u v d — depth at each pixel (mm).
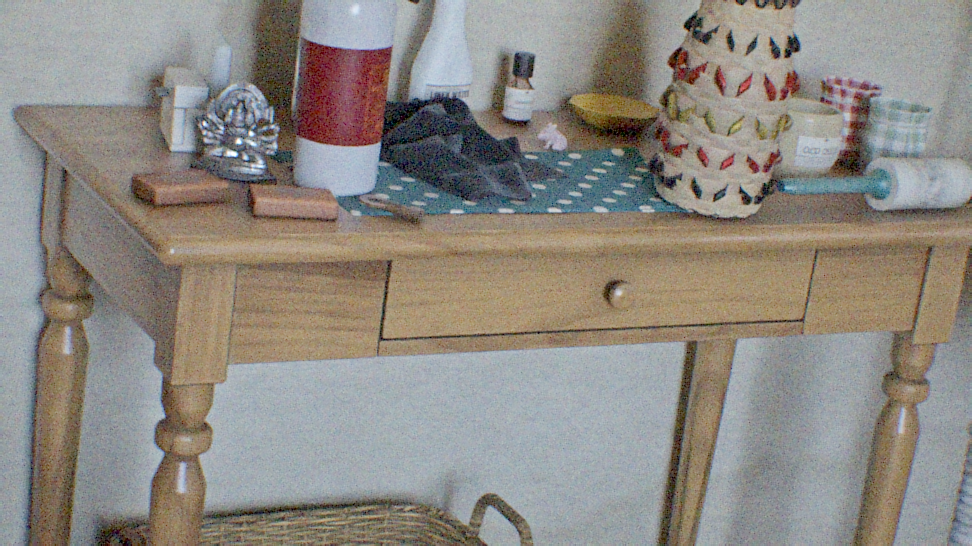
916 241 2033
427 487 2404
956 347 2730
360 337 1810
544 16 2273
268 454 2289
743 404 2589
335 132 1812
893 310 2094
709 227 1917
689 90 1916
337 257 1736
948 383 2745
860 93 2211
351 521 2263
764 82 1900
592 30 2307
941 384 2739
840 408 2668
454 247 1783
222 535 2192
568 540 2528
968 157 2631
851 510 2737
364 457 2350
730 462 2610
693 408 2474
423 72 2111
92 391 2164
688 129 1924
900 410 2157
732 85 1896
